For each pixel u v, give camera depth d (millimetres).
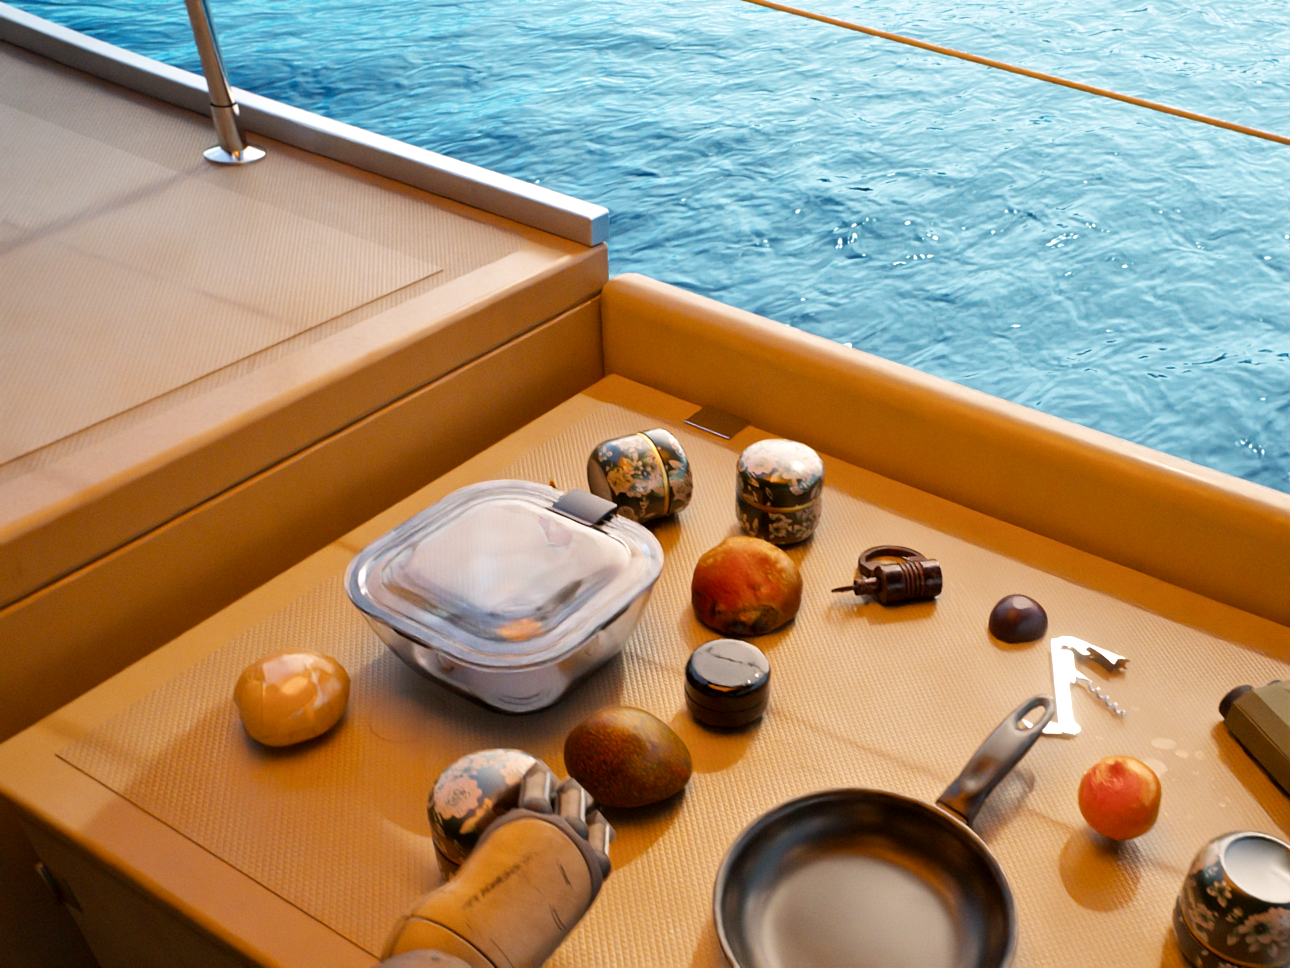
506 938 564
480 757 791
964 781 869
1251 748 963
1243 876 766
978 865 828
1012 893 798
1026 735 898
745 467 1099
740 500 1117
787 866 840
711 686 913
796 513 1107
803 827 852
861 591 1070
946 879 841
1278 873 771
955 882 837
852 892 830
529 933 574
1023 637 1057
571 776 845
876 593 1093
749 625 1028
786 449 1115
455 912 554
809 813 852
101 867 863
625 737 830
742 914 798
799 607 1053
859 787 860
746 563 1020
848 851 857
